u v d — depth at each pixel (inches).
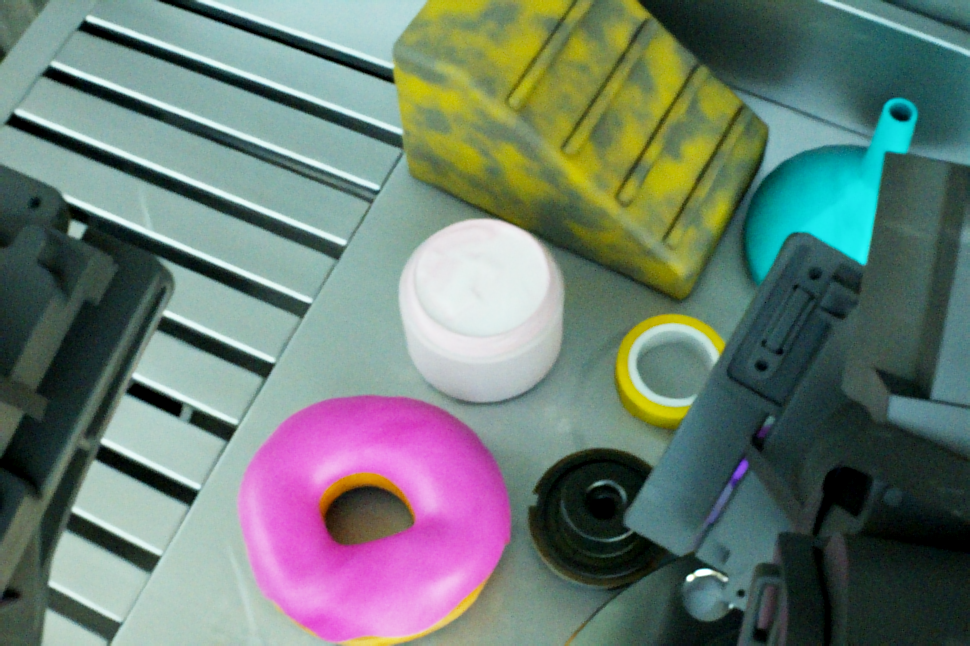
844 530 10.58
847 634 8.20
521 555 22.09
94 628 26.62
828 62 24.48
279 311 24.40
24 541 10.30
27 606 12.31
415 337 22.42
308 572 20.66
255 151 31.82
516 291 22.28
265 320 24.32
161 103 26.68
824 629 8.86
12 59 27.38
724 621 20.58
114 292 10.76
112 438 23.36
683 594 21.46
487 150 23.30
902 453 9.88
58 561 22.34
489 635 21.49
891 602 8.46
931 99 23.99
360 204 25.38
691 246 23.39
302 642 21.54
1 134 26.51
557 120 22.61
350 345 23.98
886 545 9.07
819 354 14.99
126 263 10.82
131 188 25.76
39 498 10.29
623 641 20.50
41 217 10.26
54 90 26.96
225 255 24.98
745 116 24.20
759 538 15.33
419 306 22.14
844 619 8.42
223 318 24.37
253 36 27.36
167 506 22.74
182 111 26.57
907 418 10.14
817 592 9.30
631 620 20.65
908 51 23.29
